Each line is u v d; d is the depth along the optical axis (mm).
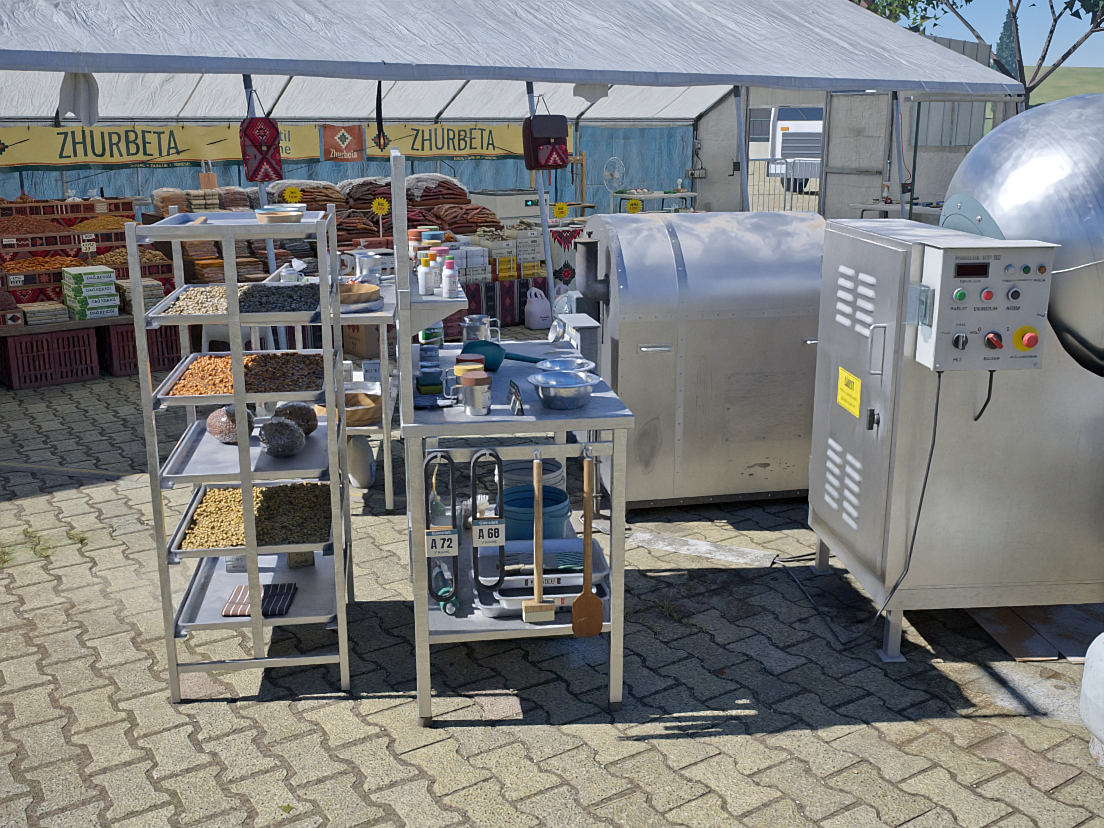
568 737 2929
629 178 14192
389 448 4542
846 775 2756
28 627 3582
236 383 2925
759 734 2941
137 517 4584
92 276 6957
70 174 10190
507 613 3020
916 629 3548
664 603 3737
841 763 2807
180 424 6003
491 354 3305
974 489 3210
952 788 2701
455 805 2638
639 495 4528
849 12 11828
